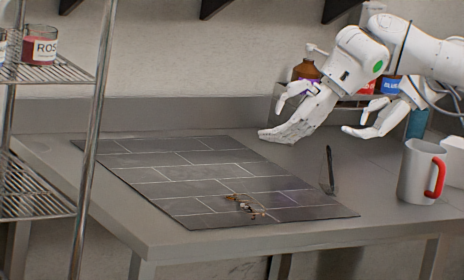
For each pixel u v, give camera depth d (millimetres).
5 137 2804
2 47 2368
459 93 3533
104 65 2414
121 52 3037
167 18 3079
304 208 2762
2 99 2898
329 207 2797
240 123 3296
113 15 2387
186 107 3180
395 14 3502
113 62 3034
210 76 3212
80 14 2938
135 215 2550
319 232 2652
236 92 3277
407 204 2922
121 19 3006
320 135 3368
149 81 3111
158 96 3124
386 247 3801
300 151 3190
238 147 3122
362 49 2373
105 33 2395
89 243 3173
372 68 2378
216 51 3196
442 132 3594
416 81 2857
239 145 3140
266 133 2407
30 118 2935
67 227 3119
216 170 2915
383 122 2861
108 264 3229
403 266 3873
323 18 3345
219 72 3224
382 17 2437
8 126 2797
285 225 2644
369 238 2745
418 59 2410
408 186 2927
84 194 2489
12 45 2600
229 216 2631
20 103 2907
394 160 3257
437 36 3623
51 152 2845
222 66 3223
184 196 2704
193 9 3113
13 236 2971
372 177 3080
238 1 3183
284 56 3328
